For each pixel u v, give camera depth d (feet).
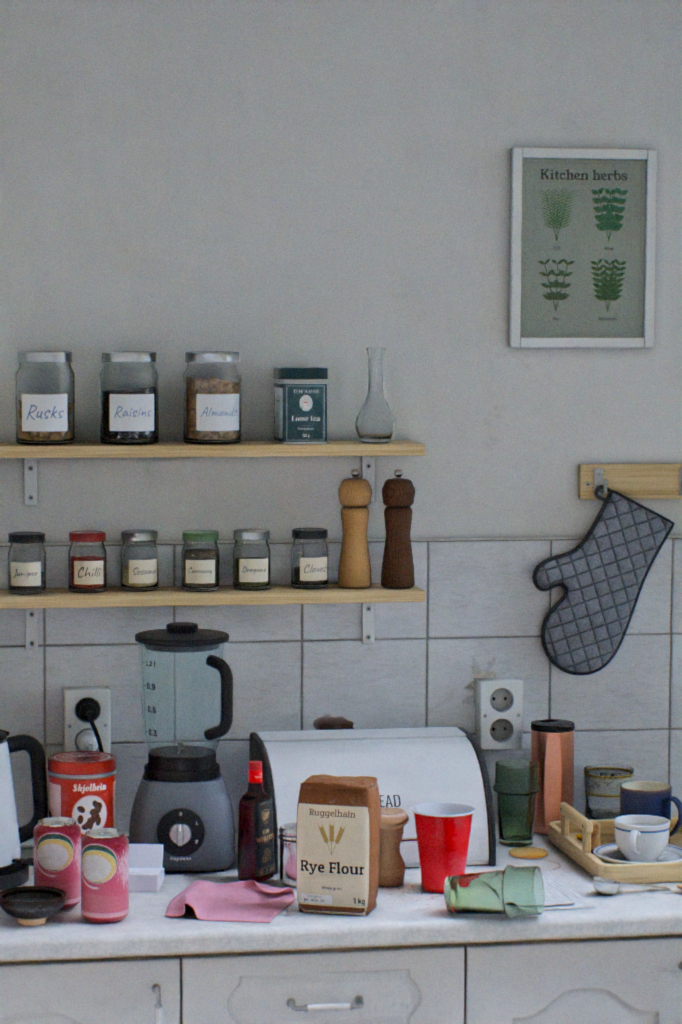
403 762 12.575
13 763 12.966
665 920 11.504
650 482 13.415
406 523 12.932
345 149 13.018
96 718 12.905
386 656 13.264
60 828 11.433
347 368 13.120
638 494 13.409
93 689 12.895
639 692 13.528
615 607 13.332
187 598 12.669
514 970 11.501
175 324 12.942
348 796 11.365
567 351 13.320
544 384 13.313
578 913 11.484
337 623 13.202
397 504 12.901
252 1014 11.302
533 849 12.709
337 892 11.399
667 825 12.287
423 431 13.220
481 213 13.173
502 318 13.242
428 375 13.199
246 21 12.871
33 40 12.691
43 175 12.758
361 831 11.345
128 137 12.817
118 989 11.184
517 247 13.168
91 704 12.798
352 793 11.364
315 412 12.795
